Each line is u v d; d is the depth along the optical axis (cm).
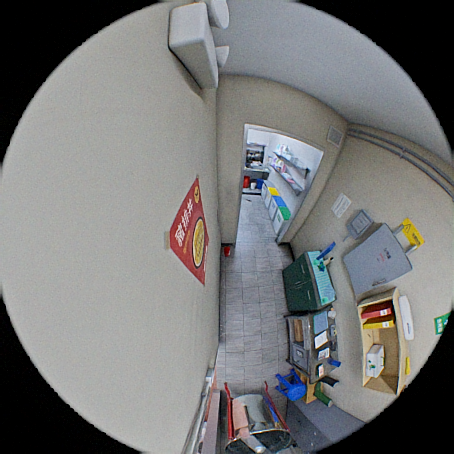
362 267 45.5
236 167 104.5
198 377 14.6
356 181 53.9
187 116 16.8
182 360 12.1
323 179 100.6
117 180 6.1
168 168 16.2
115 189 6.1
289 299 137.1
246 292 165.6
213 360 46.3
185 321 21.0
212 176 75.2
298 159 147.9
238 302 154.1
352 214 67.1
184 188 25.8
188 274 29.3
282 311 137.9
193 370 14.2
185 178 25.6
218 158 96.0
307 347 53.5
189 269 30.2
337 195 87.3
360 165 42.5
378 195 30.8
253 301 154.6
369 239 41.4
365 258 43.8
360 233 53.5
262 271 190.7
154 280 13.0
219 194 132.7
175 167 18.9
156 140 10.3
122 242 7.7
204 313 44.0
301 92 28.9
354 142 37.7
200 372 17.9
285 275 165.8
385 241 24.2
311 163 125.1
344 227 80.3
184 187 25.7
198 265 41.0
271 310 141.6
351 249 67.9
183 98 11.4
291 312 134.0
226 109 54.9
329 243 106.3
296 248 194.2
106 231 5.6
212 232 87.1
